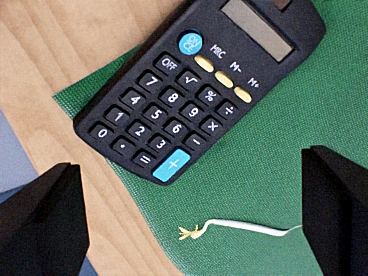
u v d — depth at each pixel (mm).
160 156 283
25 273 83
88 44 256
